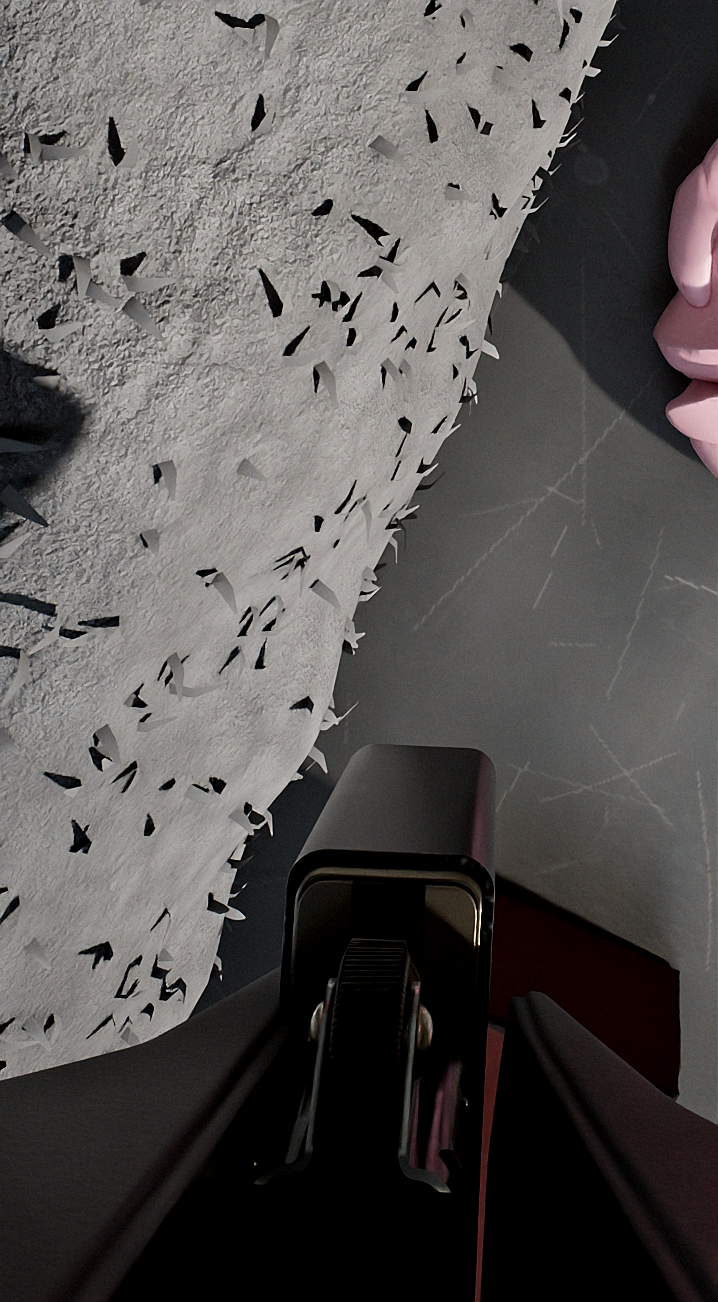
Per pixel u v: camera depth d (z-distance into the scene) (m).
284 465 0.140
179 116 0.125
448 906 0.072
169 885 0.157
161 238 0.124
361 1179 0.066
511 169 0.168
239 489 0.135
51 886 0.136
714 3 0.288
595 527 0.279
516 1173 0.067
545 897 0.273
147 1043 0.057
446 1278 0.067
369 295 0.146
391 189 0.143
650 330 0.282
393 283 0.145
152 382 0.122
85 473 0.120
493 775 0.102
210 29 0.124
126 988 0.153
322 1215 0.067
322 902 0.071
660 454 0.281
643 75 0.286
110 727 0.135
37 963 0.137
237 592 0.147
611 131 0.285
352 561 0.180
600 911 0.273
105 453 0.120
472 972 0.072
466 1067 0.070
